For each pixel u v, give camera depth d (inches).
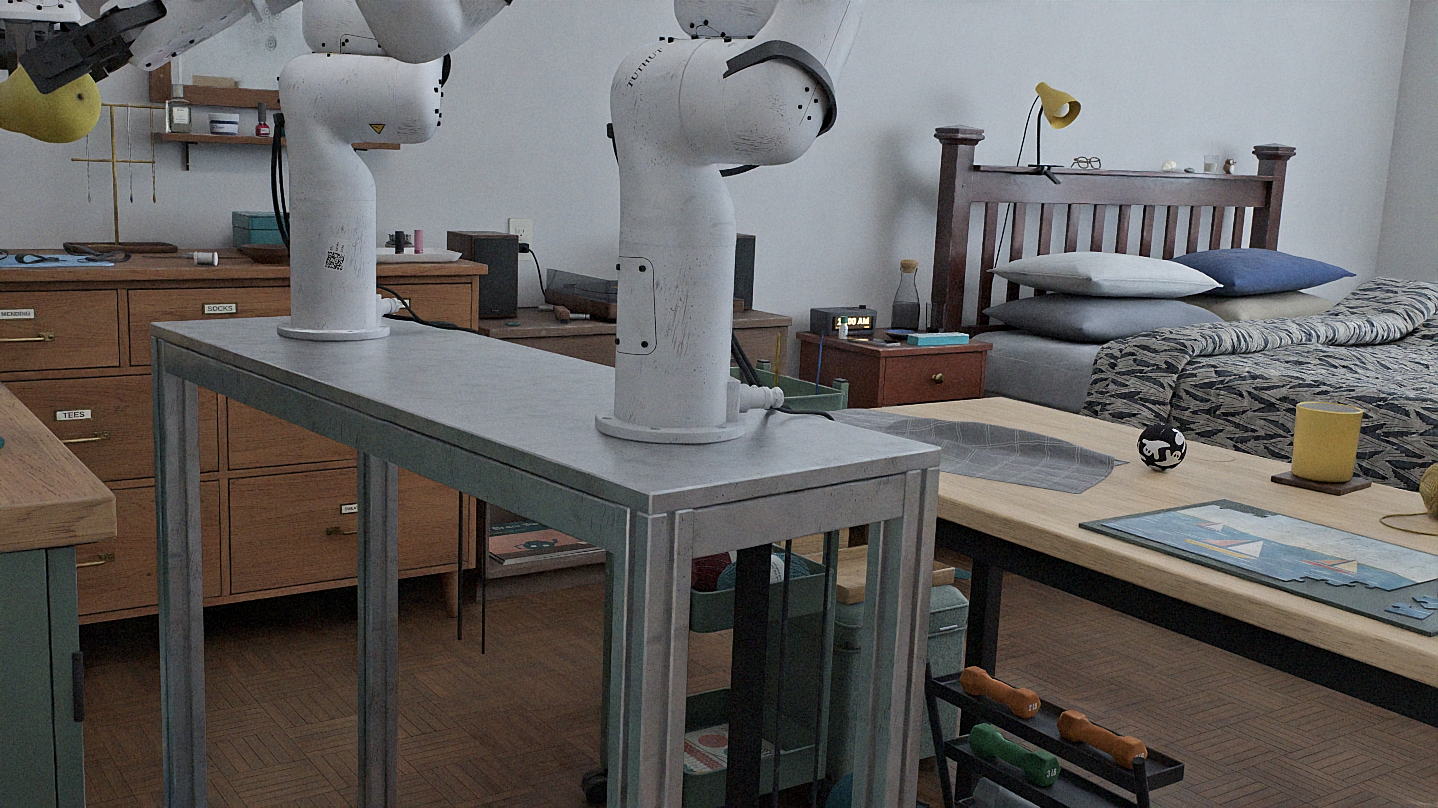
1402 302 177.34
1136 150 203.79
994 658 98.76
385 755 76.49
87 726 108.05
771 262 170.44
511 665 124.06
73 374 111.30
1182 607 59.67
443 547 132.06
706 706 105.05
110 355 112.56
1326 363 151.39
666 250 43.70
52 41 42.03
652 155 43.66
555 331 136.89
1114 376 155.96
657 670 39.14
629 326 44.73
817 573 96.48
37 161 123.67
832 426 48.18
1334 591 55.45
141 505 115.94
